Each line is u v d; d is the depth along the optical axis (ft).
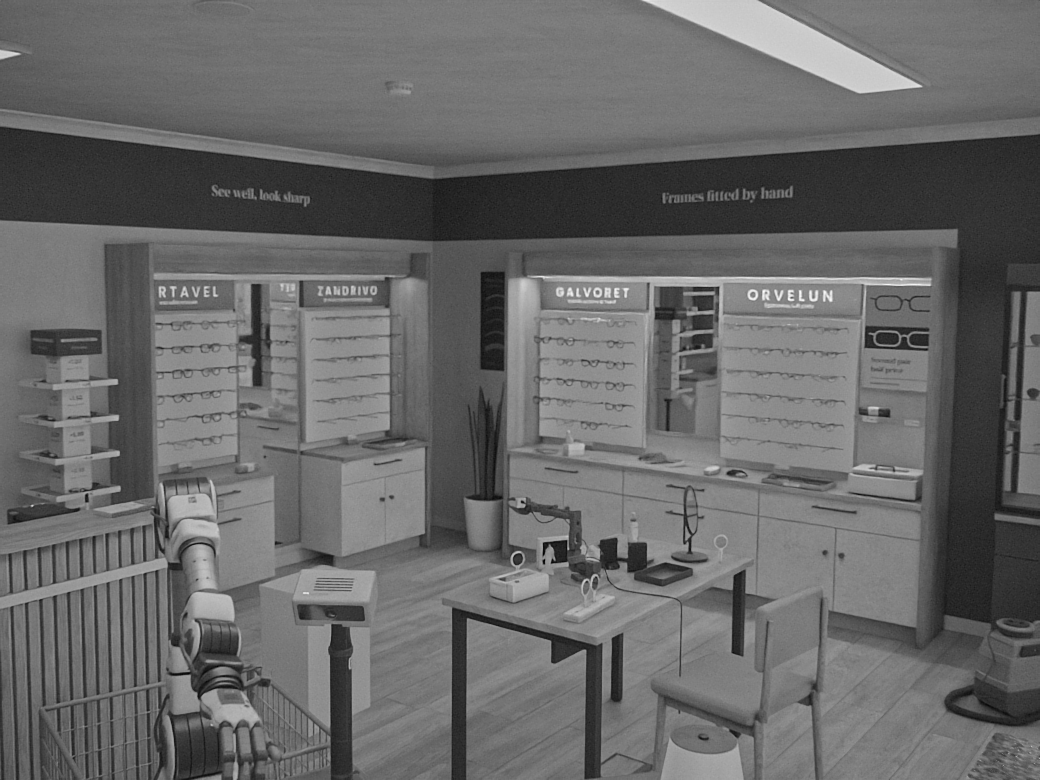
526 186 23.347
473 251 24.420
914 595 17.323
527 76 13.573
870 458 18.886
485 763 13.110
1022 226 17.132
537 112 16.504
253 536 19.661
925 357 18.049
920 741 13.814
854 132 18.495
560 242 22.869
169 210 19.298
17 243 17.053
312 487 21.968
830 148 18.982
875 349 18.575
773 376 19.768
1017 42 11.477
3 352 16.972
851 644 17.485
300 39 11.542
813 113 16.437
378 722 14.305
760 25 10.363
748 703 11.267
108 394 18.521
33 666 10.440
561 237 22.844
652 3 9.563
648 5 9.604
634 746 13.613
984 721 14.453
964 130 17.474
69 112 16.790
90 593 10.894
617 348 21.885
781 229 19.705
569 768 12.990
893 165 18.352
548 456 21.714
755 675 12.067
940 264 16.805
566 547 13.307
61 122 17.362
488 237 24.114
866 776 12.828
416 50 12.064
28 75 13.711
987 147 17.386
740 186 20.165
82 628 10.898
